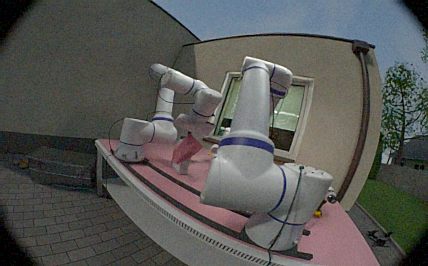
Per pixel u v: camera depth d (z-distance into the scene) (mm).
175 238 624
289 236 248
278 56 1617
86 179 943
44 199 466
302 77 1492
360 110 1065
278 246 238
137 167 682
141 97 2353
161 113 871
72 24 711
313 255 206
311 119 1376
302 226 256
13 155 502
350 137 1119
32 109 761
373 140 953
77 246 309
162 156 1032
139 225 641
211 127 691
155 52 2187
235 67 1935
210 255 526
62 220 427
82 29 894
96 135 1785
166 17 1916
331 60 1241
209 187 248
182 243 592
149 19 1676
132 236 656
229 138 333
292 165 345
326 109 1291
